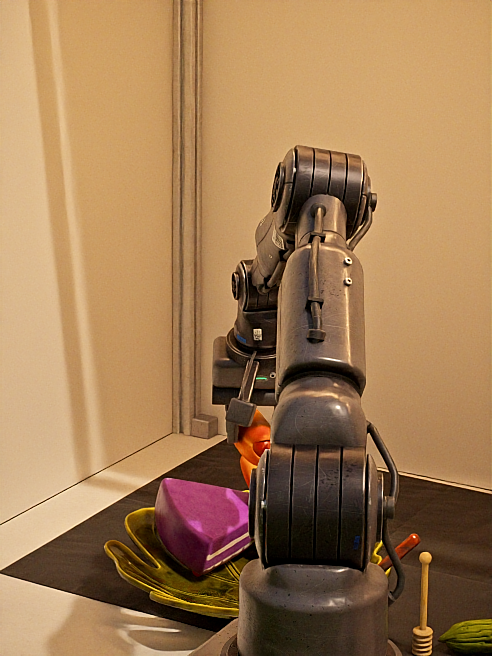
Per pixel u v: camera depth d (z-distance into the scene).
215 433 2.185
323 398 1.049
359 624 1.024
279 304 1.160
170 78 2.057
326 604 1.014
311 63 1.986
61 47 1.836
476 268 1.938
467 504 1.950
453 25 1.879
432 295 1.977
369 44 1.940
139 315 2.076
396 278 1.997
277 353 1.130
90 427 2.012
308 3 1.968
